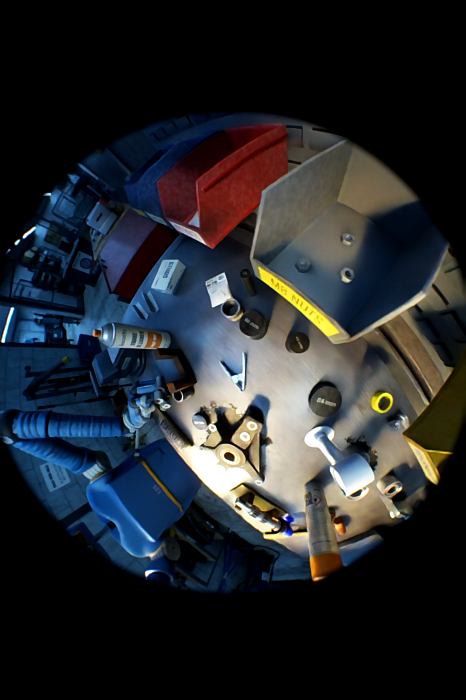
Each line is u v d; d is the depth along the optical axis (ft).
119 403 6.100
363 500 0.675
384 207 0.175
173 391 1.009
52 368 3.590
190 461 1.352
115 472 1.349
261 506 1.010
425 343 0.353
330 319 0.256
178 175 0.314
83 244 5.908
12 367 2.662
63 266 5.991
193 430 1.327
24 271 4.861
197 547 2.772
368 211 0.227
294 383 1.015
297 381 1.008
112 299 7.232
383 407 0.719
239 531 4.020
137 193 0.453
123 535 0.718
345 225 0.285
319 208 0.278
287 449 1.007
